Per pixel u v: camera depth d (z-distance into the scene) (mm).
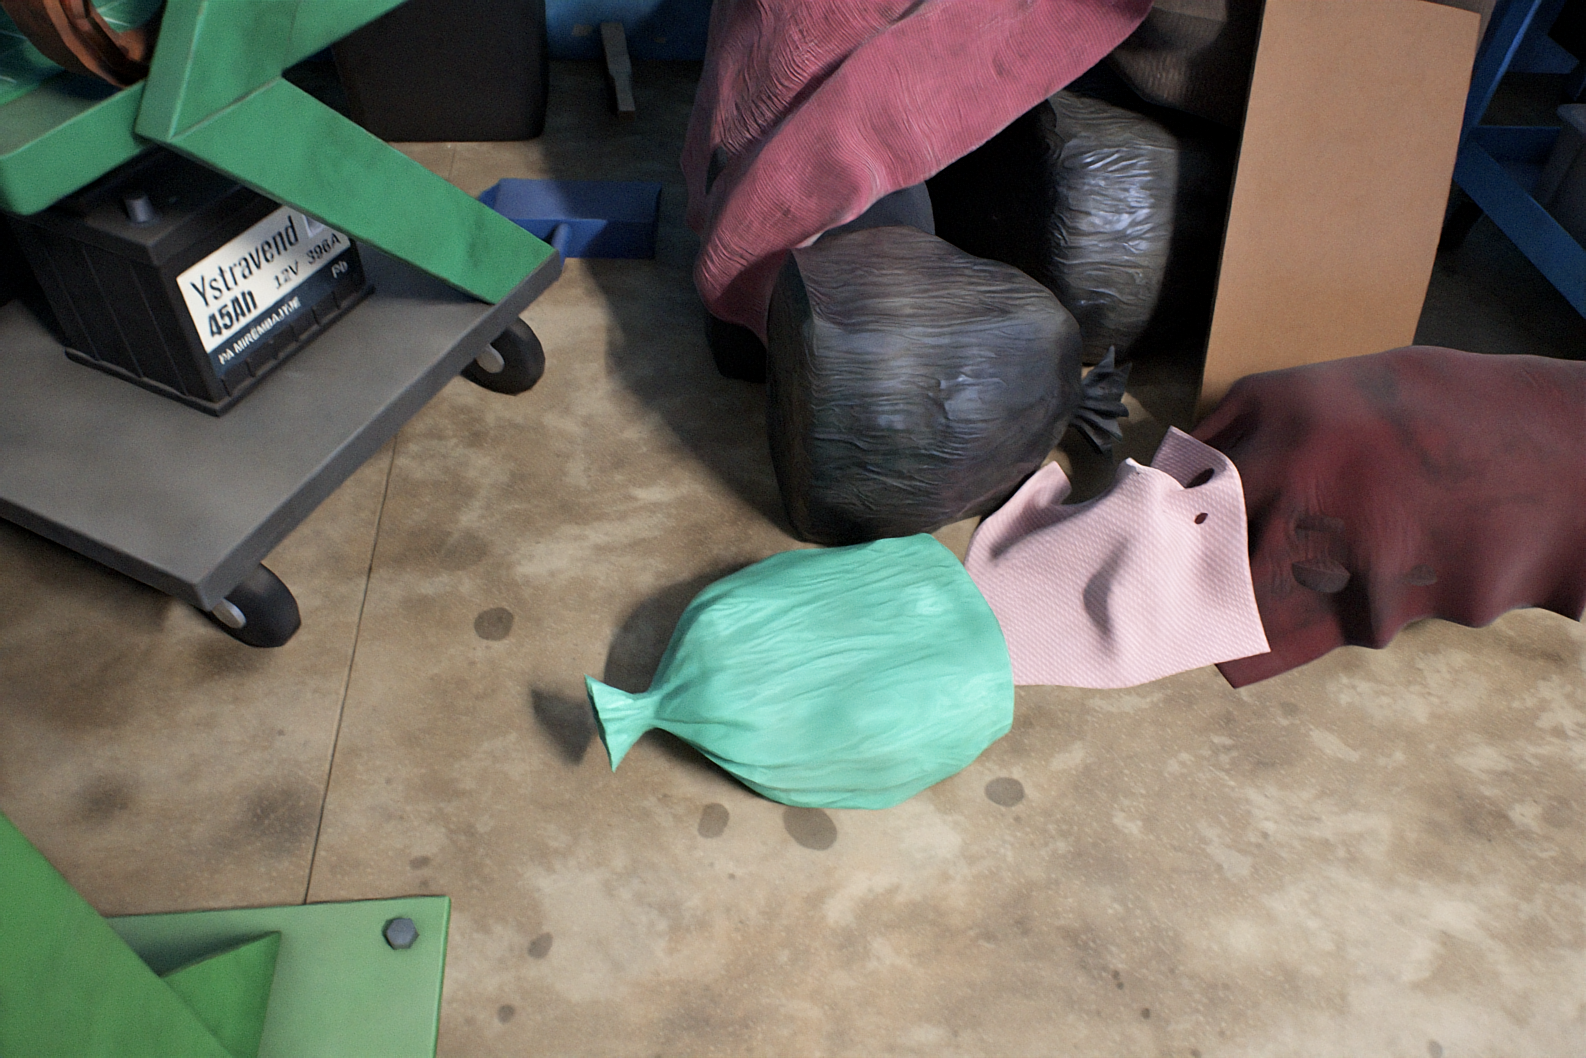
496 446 1169
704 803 903
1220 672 1020
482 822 880
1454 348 1381
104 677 951
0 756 894
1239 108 1132
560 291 1358
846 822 898
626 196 1507
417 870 850
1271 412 1017
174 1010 548
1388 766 961
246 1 694
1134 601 1017
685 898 847
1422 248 1155
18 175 632
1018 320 974
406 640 995
